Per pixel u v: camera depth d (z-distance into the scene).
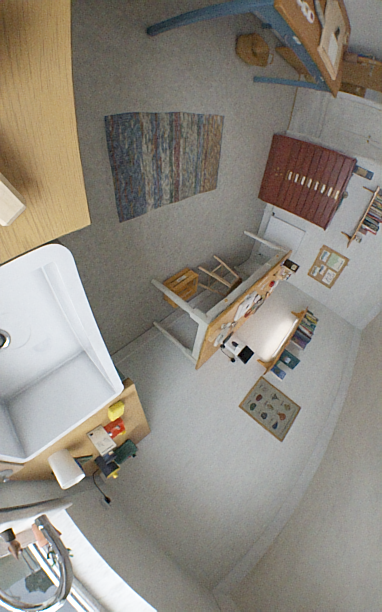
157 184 1.325
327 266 2.644
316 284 2.925
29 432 0.508
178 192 1.511
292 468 1.412
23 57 0.088
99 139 0.867
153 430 1.662
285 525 1.007
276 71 1.271
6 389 0.540
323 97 2.210
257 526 1.078
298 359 2.053
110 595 0.349
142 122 0.952
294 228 2.704
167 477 1.383
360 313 2.520
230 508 1.204
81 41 0.463
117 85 0.720
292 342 2.429
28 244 0.216
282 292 3.100
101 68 0.611
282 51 1.048
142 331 2.341
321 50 0.461
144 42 0.612
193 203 1.721
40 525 0.192
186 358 2.212
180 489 1.317
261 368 2.162
